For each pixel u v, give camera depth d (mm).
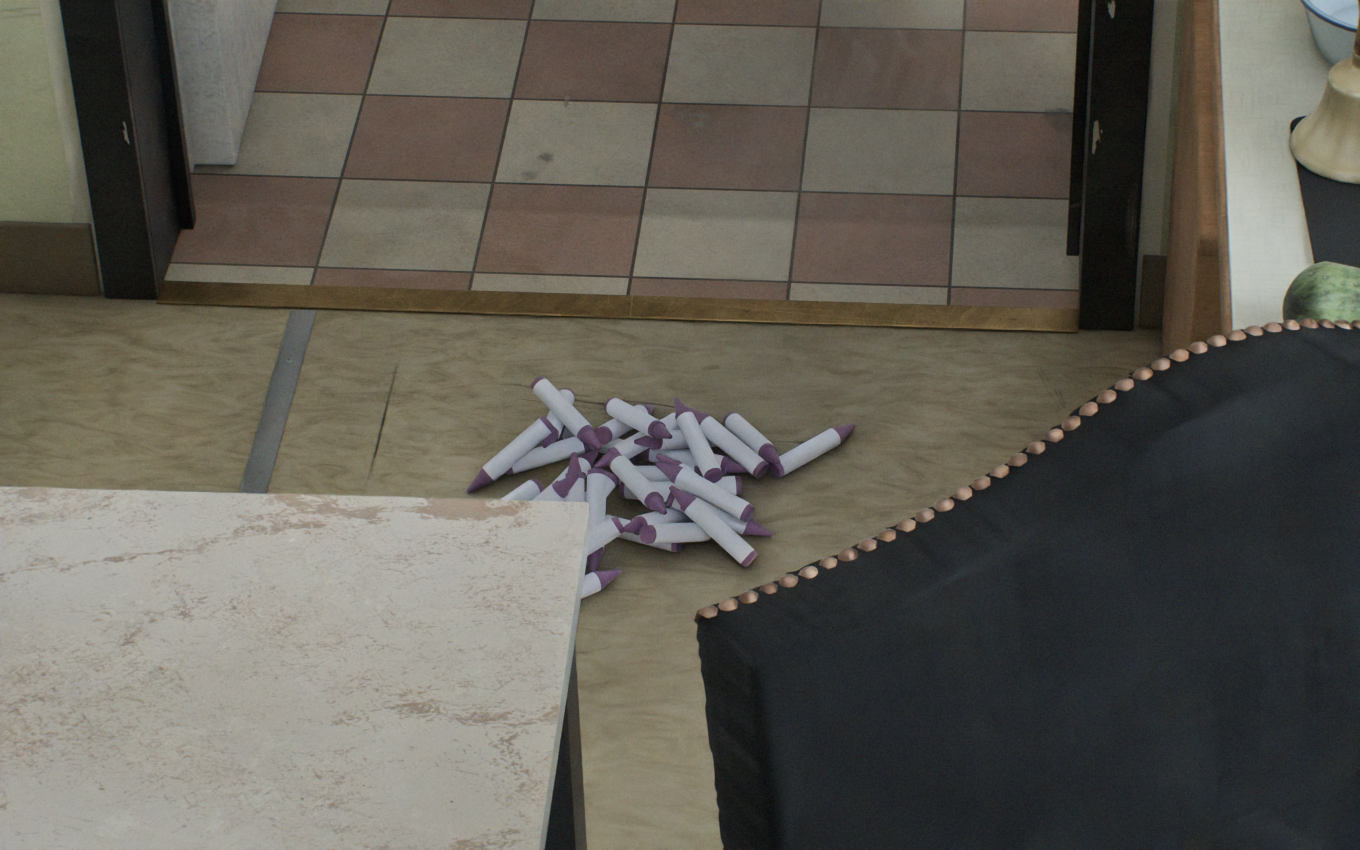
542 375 3424
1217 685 1726
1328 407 1698
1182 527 1682
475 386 3413
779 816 1649
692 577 3194
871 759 1651
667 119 3752
